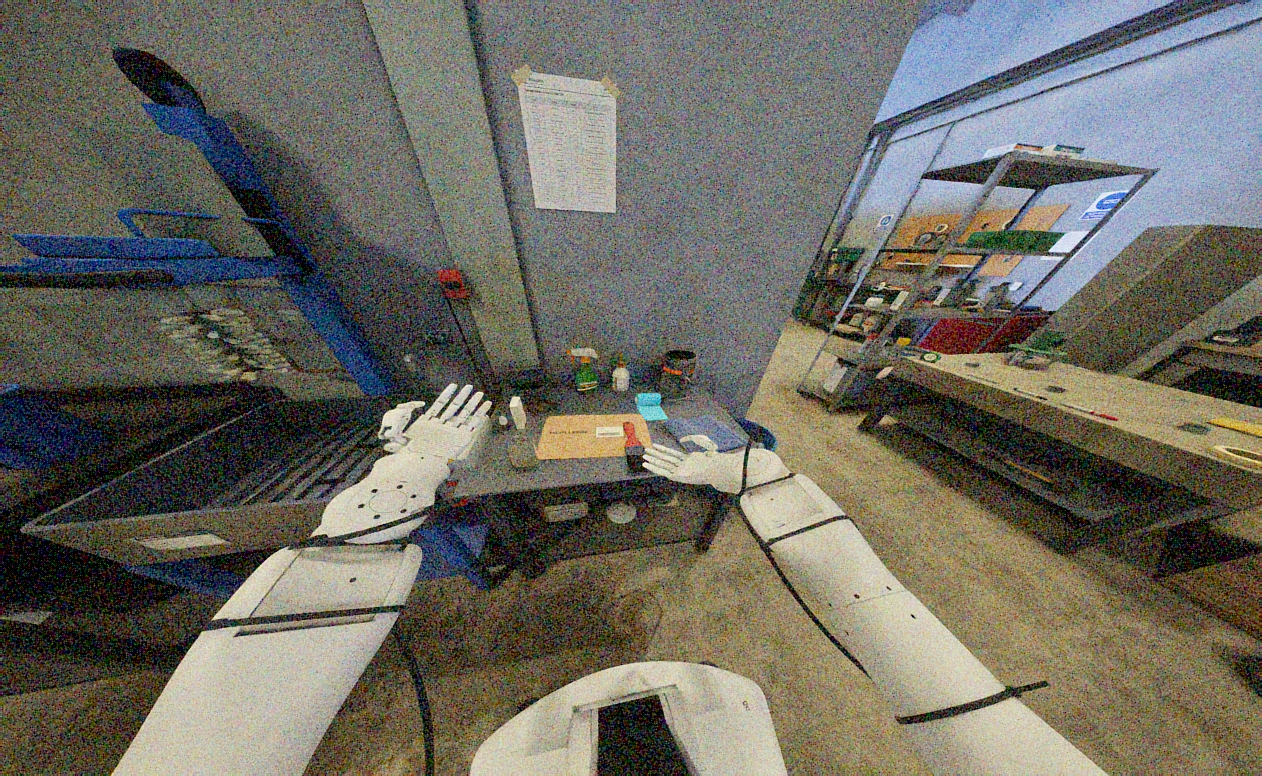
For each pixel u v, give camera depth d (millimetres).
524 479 626
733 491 443
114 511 562
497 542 1145
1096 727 735
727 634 891
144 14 475
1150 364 2273
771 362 3169
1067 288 2625
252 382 914
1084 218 2505
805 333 4410
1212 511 1179
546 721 532
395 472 285
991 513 1353
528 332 942
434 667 800
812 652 857
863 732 716
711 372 1224
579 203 746
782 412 2165
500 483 613
